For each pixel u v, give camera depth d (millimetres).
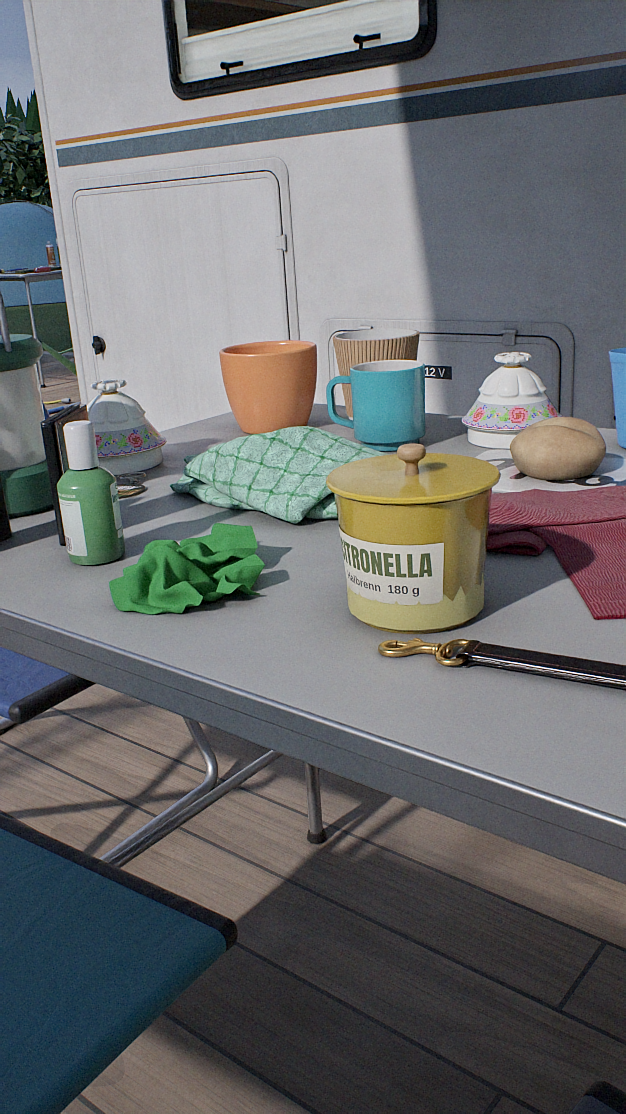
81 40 3164
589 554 707
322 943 1333
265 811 1636
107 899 780
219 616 650
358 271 2761
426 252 2606
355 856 1507
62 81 3277
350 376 1053
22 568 768
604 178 2254
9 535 844
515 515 767
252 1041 1182
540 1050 1143
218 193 2987
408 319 2705
